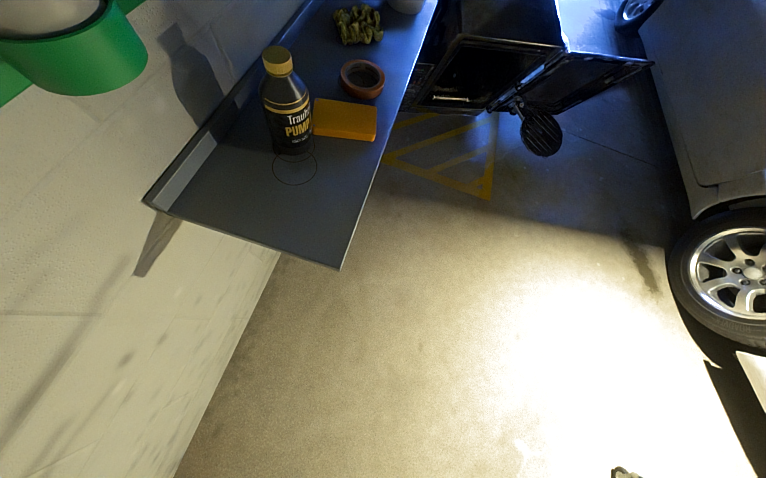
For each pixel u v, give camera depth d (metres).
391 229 1.396
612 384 1.290
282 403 1.012
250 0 0.461
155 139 0.371
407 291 1.279
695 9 2.026
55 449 0.386
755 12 1.633
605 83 1.556
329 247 0.446
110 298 0.389
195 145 0.432
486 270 1.407
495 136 1.837
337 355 1.112
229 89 0.488
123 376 0.474
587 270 1.532
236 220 0.434
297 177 0.488
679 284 1.548
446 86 1.761
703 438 1.270
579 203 1.734
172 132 0.396
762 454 1.294
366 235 1.355
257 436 0.959
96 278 0.356
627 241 1.682
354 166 0.522
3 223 0.245
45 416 0.353
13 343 0.286
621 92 2.387
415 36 0.734
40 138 0.250
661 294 1.566
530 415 1.163
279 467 0.937
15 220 0.253
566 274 1.494
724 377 1.424
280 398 1.017
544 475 1.082
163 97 0.361
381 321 1.201
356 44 0.671
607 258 1.596
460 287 1.340
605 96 2.310
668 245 1.737
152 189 0.390
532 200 1.666
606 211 1.752
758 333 1.206
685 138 1.809
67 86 0.197
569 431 1.168
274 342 1.087
